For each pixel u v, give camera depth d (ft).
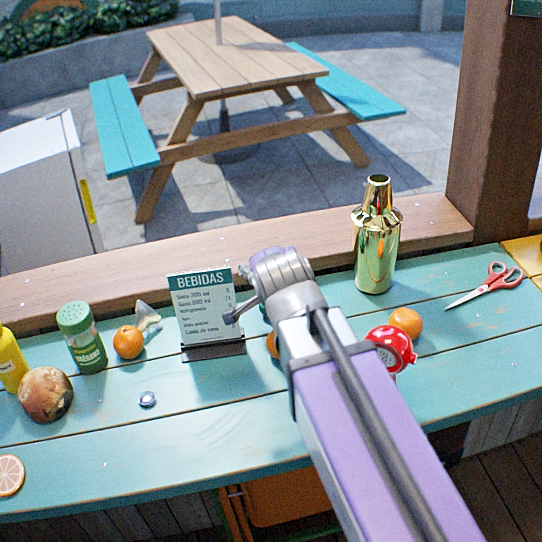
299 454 2.561
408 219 3.786
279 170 11.020
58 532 4.596
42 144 5.934
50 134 6.159
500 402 2.851
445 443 5.611
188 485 2.419
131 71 16.065
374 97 10.322
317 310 1.902
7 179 5.510
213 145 9.165
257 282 2.277
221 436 2.616
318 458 1.749
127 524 4.829
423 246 3.681
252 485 4.088
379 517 1.455
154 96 14.578
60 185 5.987
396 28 20.345
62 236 6.396
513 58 2.969
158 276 3.262
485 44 3.040
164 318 3.224
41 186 5.839
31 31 13.887
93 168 11.228
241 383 2.877
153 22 15.424
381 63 16.822
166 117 13.284
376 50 18.052
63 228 6.342
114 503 2.339
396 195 10.374
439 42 19.430
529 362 3.039
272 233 3.619
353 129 12.631
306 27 19.198
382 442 1.535
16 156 5.724
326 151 11.706
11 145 5.996
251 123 12.848
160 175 9.152
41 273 3.264
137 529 4.942
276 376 2.923
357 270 3.331
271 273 2.264
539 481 5.855
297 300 2.120
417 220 3.781
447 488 1.528
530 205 4.009
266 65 8.877
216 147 9.217
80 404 2.697
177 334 3.128
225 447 2.569
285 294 2.162
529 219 3.876
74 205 6.255
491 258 3.759
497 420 5.768
